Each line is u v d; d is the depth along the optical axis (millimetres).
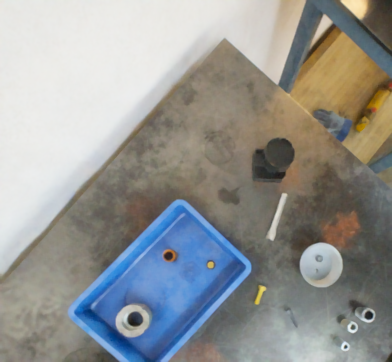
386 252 600
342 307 586
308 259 564
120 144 604
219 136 557
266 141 569
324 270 568
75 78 399
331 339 583
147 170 539
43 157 450
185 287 543
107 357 528
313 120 582
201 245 547
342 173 589
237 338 558
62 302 518
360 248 592
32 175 456
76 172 545
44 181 489
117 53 430
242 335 560
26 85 347
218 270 551
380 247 598
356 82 1357
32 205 505
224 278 552
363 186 594
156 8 433
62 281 519
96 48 394
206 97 554
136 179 537
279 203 558
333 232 585
